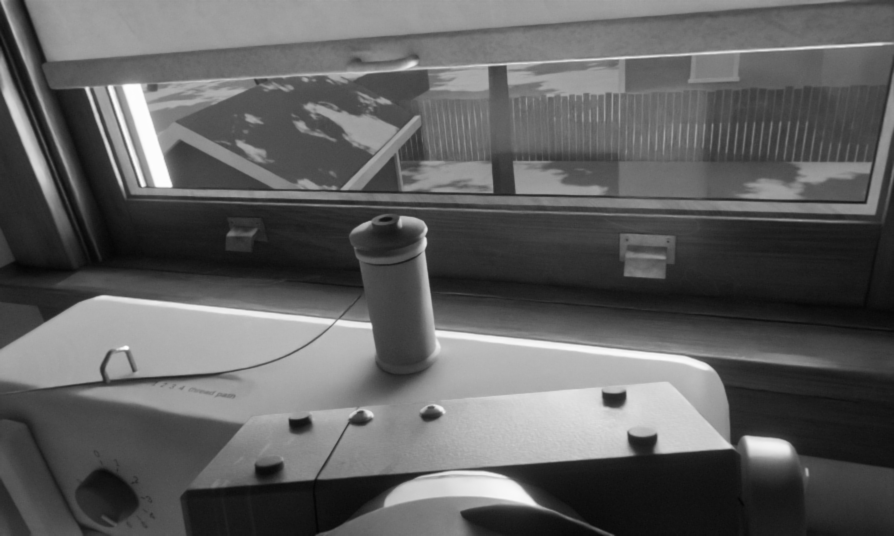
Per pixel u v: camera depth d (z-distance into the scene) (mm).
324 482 127
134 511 284
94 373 304
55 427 283
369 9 494
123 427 270
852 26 385
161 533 288
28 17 641
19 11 629
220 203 666
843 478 524
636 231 521
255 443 150
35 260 740
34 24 618
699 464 122
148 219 714
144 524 289
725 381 452
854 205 469
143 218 716
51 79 632
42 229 709
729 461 121
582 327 502
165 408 272
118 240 747
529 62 464
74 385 295
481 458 129
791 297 501
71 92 667
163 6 558
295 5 514
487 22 468
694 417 138
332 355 294
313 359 293
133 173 712
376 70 478
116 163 698
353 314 562
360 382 273
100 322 350
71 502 305
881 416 469
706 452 123
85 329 345
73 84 625
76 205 706
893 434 472
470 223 572
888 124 435
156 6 561
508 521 87
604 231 531
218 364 298
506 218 557
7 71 638
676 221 505
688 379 251
